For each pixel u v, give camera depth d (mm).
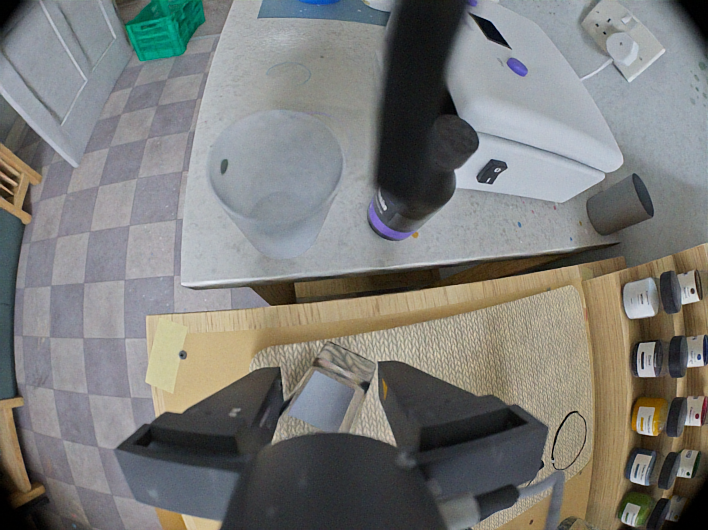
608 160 167
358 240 206
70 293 841
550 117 144
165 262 979
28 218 829
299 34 264
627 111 239
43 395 675
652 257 243
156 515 667
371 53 273
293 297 357
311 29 271
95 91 967
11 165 673
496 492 53
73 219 919
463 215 230
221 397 109
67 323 805
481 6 188
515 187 225
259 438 94
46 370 715
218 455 68
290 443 58
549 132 147
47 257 842
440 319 197
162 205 1033
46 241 856
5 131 770
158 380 152
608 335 204
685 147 164
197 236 184
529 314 214
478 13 177
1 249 636
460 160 119
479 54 147
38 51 466
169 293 952
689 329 152
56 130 748
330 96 240
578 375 209
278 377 145
